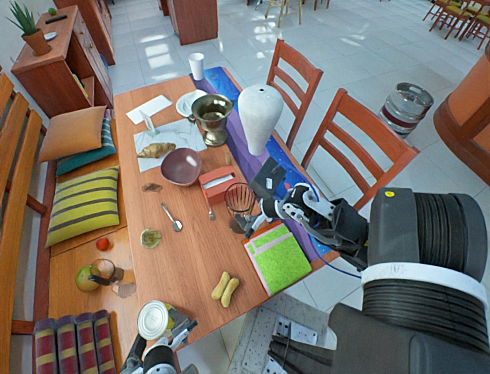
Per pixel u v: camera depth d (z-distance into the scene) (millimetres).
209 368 1027
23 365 644
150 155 803
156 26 3554
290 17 3855
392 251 180
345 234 339
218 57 2866
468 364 100
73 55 1587
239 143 873
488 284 1238
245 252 623
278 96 642
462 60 3152
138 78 2556
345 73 2686
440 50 3315
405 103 1790
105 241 915
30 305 777
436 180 1720
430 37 3640
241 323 1145
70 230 903
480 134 1665
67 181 1042
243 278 582
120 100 1043
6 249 710
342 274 1295
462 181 1719
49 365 525
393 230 185
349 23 3788
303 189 371
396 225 184
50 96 1286
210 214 653
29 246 882
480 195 1638
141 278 576
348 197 1615
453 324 128
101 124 1192
